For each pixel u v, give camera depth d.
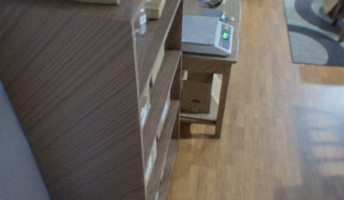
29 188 1.293
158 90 1.602
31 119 1.116
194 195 2.155
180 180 2.242
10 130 1.123
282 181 2.247
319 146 2.489
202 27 2.148
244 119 2.703
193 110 2.513
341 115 2.747
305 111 2.781
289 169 2.324
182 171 2.299
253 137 2.550
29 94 1.036
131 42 0.832
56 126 1.116
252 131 2.599
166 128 1.942
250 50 3.518
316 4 4.319
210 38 2.040
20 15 0.848
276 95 2.941
